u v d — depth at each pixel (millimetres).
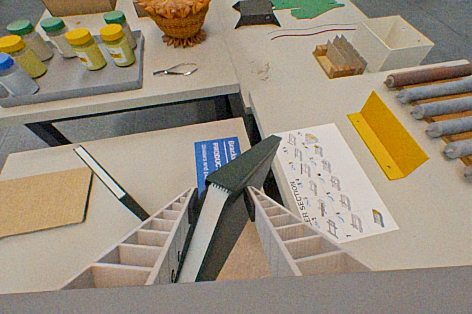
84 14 913
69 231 528
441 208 440
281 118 579
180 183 593
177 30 706
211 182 107
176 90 646
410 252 397
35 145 1695
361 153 515
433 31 2487
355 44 881
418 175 481
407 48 733
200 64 713
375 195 457
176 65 712
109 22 673
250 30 1016
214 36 804
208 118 1544
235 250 496
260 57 900
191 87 652
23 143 1707
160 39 799
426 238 409
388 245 404
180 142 669
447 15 2678
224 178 109
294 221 86
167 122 1530
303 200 453
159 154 646
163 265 57
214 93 672
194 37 774
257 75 837
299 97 621
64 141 788
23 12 2908
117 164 629
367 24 853
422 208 441
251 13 1004
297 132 552
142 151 653
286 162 504
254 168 143
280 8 1122
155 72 681
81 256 497
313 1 1159
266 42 960
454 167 490
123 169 620
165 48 767
